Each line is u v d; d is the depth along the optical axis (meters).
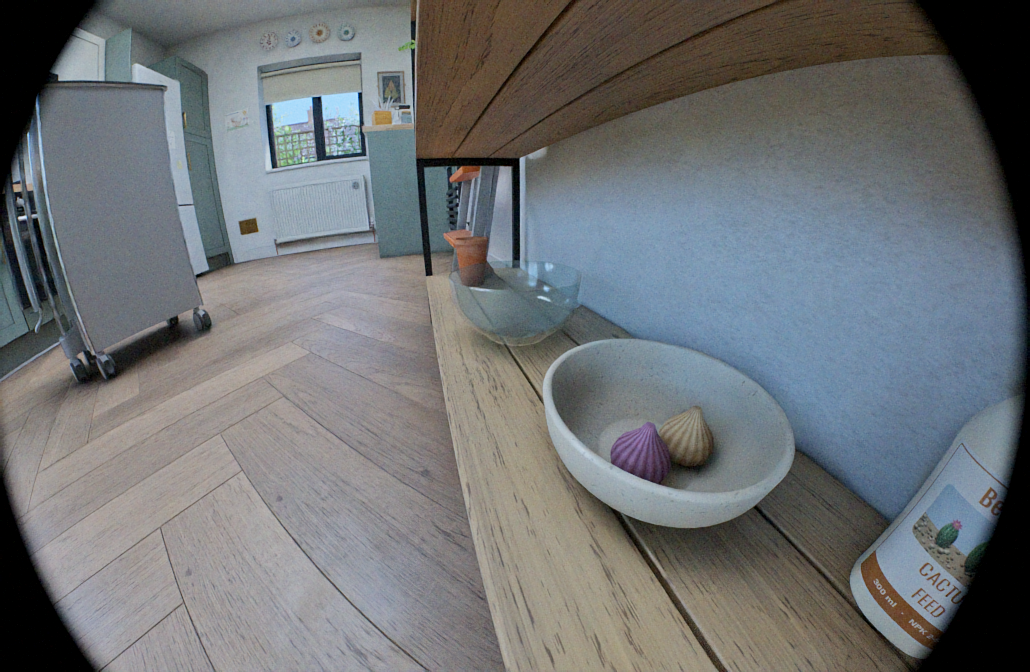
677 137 0.290
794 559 0.116
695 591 0.117
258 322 0.906
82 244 0.414
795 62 0.130
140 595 0.150
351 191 2.861
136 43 1.164
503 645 0.105
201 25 1.536
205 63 1.840
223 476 0.324
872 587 0.073
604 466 0.130
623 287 0.444
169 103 1.445
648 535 0.151
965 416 0.075
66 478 0.222
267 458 0.367
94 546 0.165
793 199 0.186
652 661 0.092
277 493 0.315
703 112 0.248
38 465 0.209
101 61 0.775
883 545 0.078
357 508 0.311
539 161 0.664
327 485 0.337
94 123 0.357
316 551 0.255
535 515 0.170
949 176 0.072
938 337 0.095
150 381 0.531
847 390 0.162
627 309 0.441
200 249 2.109
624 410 0.243
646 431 0.167
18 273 0.475
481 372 0.328
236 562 0.223
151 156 0.567
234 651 0.147
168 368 0.596
